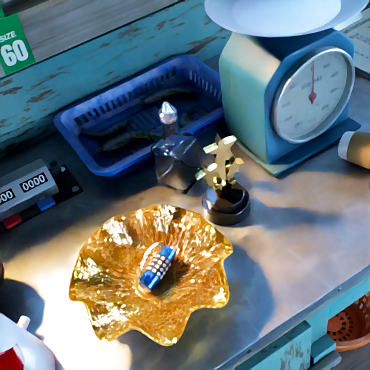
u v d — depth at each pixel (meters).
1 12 0.765
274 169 0.835
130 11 0.950
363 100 0.940
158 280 0.697
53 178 0.912
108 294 0.701
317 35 0.752
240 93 0.807
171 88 1.026
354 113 0.919
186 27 1.035
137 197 0.854
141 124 0.989
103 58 0.976
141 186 0.871
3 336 0.604
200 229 0.721
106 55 0.975
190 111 0.981
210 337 0.660
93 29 0.932
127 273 0.730
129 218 0.765
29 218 0.854
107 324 0.652
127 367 0.649
